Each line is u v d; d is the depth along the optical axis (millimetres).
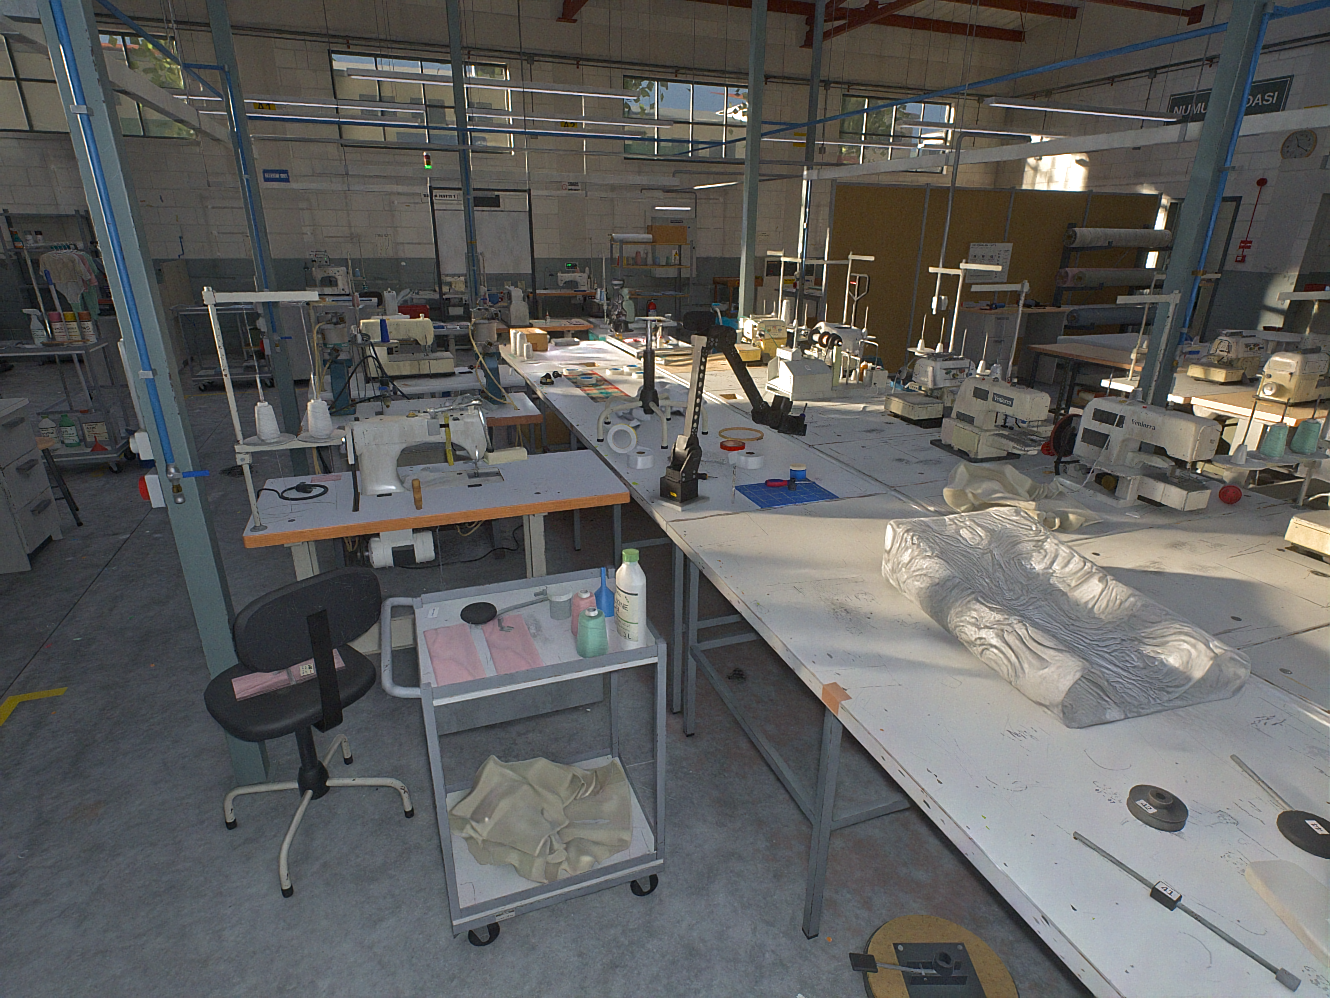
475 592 1846
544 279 10595
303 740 1992
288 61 8800
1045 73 11663
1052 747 1296
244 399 7150
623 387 4158
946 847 2056
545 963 1719
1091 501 2450
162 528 4125
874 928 1815
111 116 1616
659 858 1821
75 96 1545
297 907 1852
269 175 9117
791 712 2622
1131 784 1211
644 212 10908
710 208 11241
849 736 2502
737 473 2723
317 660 1735
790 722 2569
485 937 1736
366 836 2069
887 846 2057
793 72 10973
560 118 8115
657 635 1647
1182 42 9673
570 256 10744
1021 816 1142
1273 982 893
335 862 1983
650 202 10889
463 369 4699
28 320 8507
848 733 2517
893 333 8014
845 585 1876
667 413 3439
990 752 1281
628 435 3202
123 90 2228
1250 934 954
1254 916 979
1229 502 2439
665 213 11023
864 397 3911
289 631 1667
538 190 9662
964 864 2002
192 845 2032
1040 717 1375
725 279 11147
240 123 3710
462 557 3812
